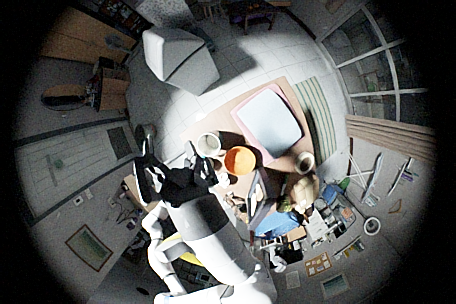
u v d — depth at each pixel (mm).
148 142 119
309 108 853
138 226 679
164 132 1229
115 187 669
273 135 298
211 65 604
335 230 570
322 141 936
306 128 326
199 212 89
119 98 985
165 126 1199
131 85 1033
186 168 146
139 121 1238
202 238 73
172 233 2602
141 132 1141
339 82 530
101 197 411
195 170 148
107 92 667
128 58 795
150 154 106
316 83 699
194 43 297
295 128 277
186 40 250
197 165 158
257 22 428
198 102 1050
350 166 837
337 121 775
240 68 855
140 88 1046
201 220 84
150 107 1137
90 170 397
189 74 551
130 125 1292
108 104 741
